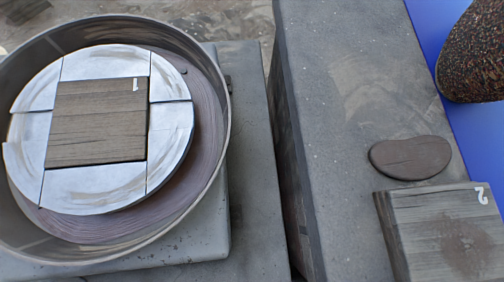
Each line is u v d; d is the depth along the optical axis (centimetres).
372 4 46.9
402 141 36.8
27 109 37.1
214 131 42.6
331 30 44.6
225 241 38.1
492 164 37.3
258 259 46.7
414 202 31.2
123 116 36.6
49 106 37.4
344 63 42.4
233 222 47.5
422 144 36.7
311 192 35.8
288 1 46.3
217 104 44.4
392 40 44.4
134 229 37.2
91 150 34.8
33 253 31.4
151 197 38.7
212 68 41.6
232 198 50.1
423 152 36.3
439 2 47.3
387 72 42.1
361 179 36.1
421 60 43.2
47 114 37.7
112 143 35.2
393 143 36.6
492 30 28.4
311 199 36.0
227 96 38.4
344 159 37.0
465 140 38.4
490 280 28.7
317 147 37.4
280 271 46.2
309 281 50.4
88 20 42.4
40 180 33.9
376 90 40.9
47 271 35.7
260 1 146.6
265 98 57.6
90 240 36.5
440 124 39.4
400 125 39.1
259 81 58.9
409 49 43.9
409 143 36.7
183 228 38.2
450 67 35.2
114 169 34.8
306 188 38.3
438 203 31.3
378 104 40.2
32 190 33.5
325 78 41.3
